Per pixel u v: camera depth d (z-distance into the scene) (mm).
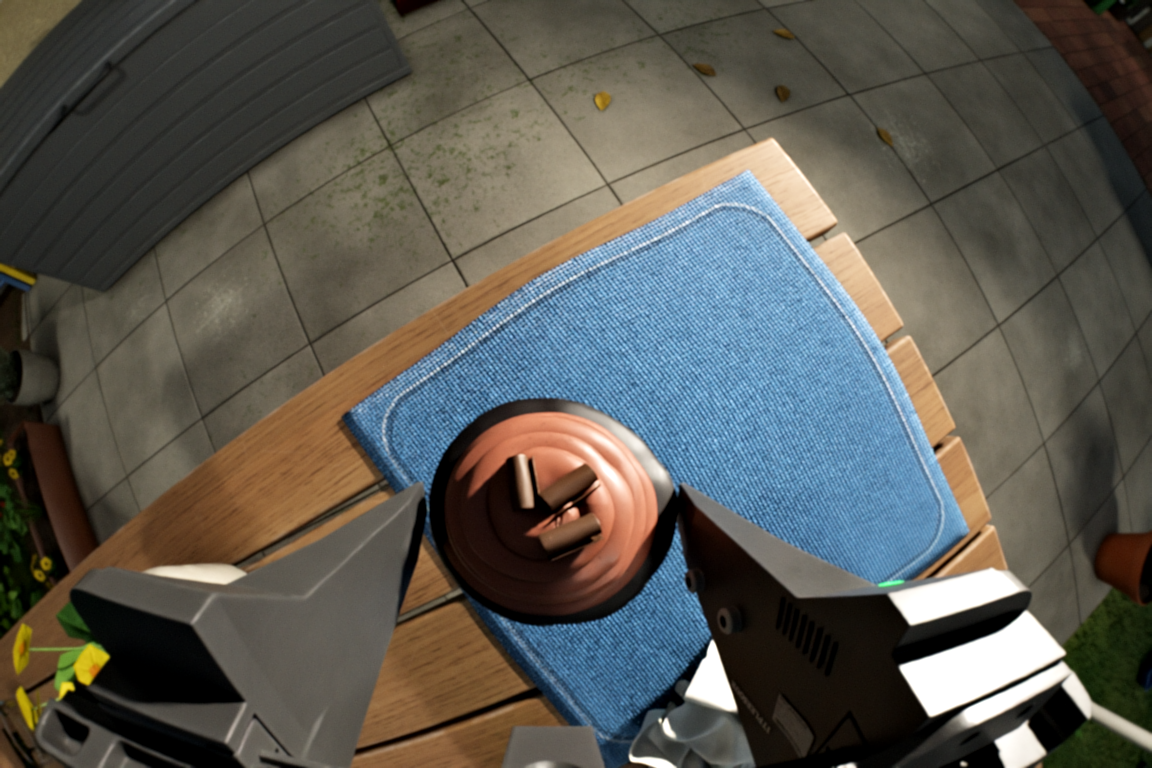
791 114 1040
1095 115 1020
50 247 756
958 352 990
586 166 1044
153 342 1056
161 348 1054
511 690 260
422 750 258
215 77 717
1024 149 1018
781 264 269
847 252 270
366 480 270
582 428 115
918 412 263
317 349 1035
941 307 998
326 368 1031
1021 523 954
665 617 259
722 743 221
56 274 841
